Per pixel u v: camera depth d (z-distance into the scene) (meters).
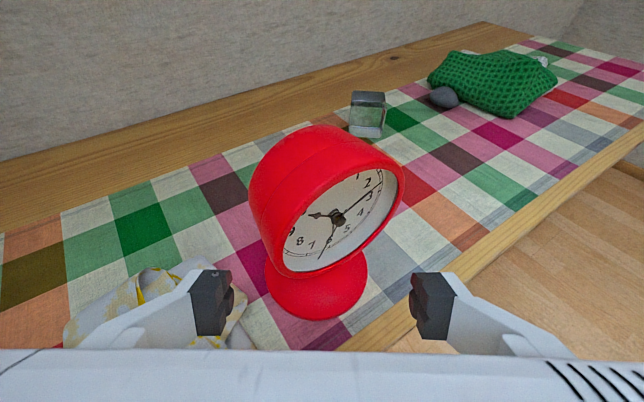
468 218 0.323
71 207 0.335
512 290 0.821
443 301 0.091
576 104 0.487
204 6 0.408
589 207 1.030
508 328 0.076
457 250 0.295
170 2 0.384
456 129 0.439
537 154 0.399
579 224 0.979
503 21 0.847
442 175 0.370
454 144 0.414
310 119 0.458
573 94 0.509
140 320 0.079
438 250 0.295
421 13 0.646
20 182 0.363
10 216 0.326
